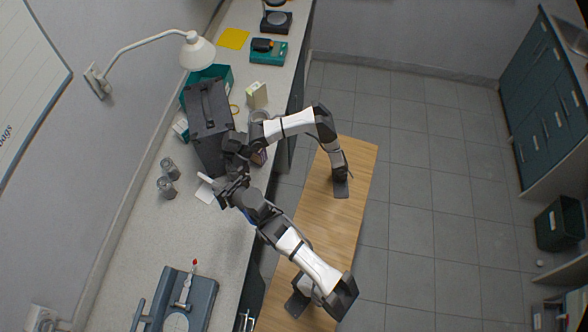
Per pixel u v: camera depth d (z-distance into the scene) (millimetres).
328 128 937
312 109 947
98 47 890
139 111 1167
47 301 795
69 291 890
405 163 2238
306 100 2589
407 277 1824
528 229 1928
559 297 1525
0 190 617
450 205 2053
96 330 948
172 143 1337
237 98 1461
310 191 1291
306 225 1214
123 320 966
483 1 2028
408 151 2291
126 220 1148
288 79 1515
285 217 799
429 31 2359
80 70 834
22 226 695
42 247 770
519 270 1794
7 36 560
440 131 2377
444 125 2407
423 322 1686
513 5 1973
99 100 937
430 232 1962
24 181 691
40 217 756
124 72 1039
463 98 2552
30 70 652
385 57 2678
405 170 2207
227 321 964
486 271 1809
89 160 930
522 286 1740
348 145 1405
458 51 2434
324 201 1265
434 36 2383
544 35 1850
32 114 681
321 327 1024
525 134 2038
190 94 1110
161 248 1095
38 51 665
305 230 1204
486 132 2360
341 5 2364
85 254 956
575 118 1502
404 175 2187
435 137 2349
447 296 1751
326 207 1251
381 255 1901
